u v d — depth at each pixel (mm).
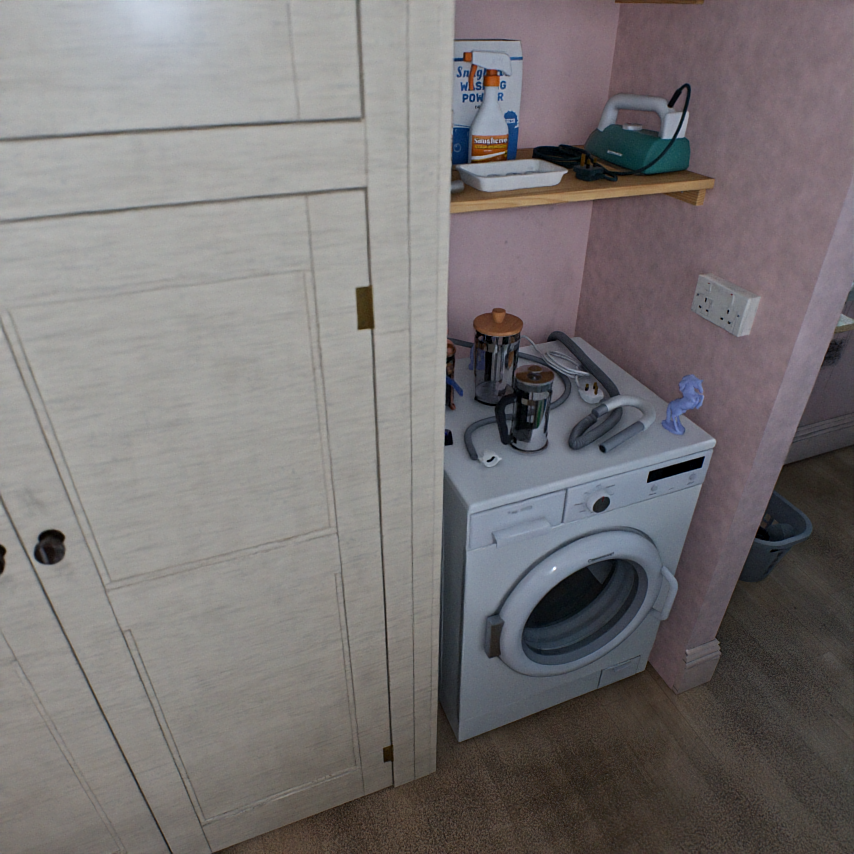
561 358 1747
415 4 725
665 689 1876
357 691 1361
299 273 851
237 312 847
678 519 1540
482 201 1183
